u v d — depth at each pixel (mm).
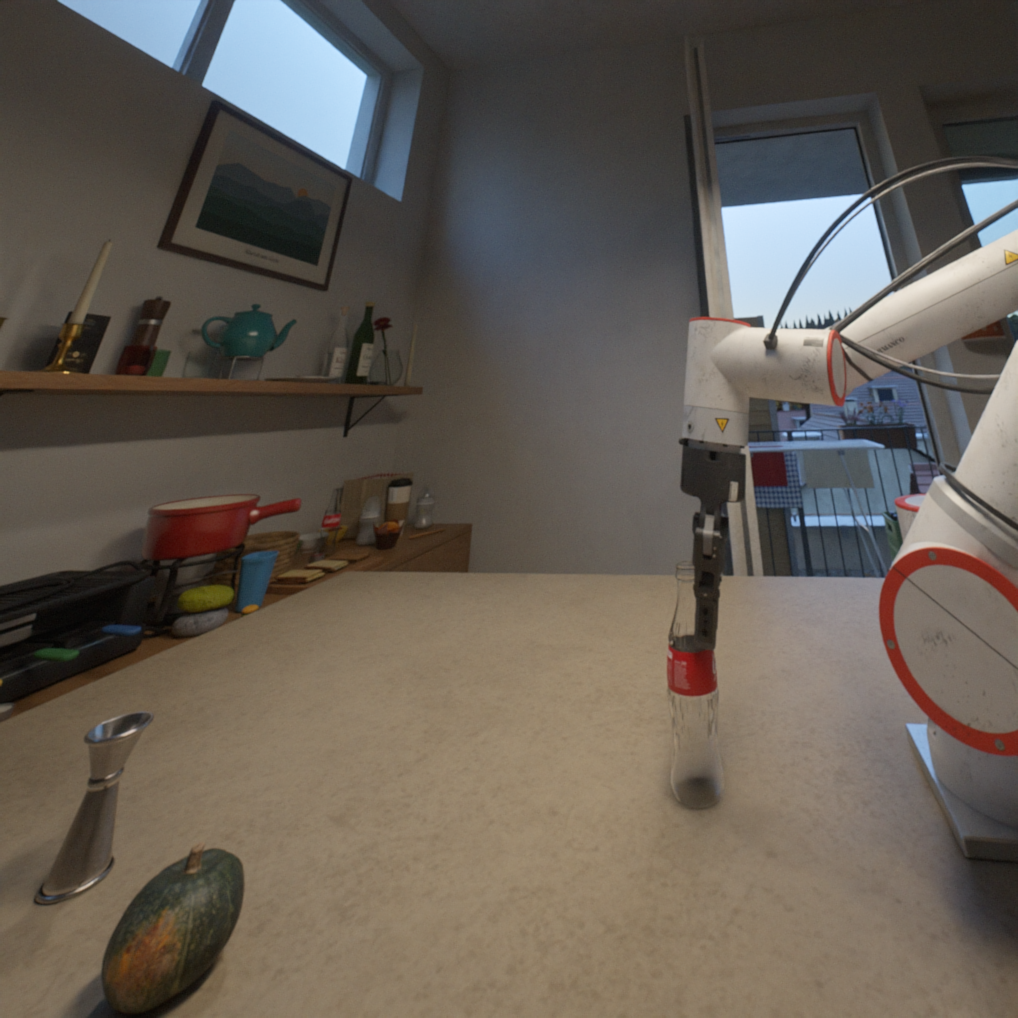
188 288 1440
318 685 705
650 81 2786
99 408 1210
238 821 472
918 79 2509
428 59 2843
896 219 2424
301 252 1824
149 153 1378
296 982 336
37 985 340
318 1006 322
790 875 397
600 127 2720
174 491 1349
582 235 2482
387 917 377
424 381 2322
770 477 3225
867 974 327
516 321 2362
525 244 2515
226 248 1549
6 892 409
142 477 1281
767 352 583
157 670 766
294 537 1428
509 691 671
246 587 1152
